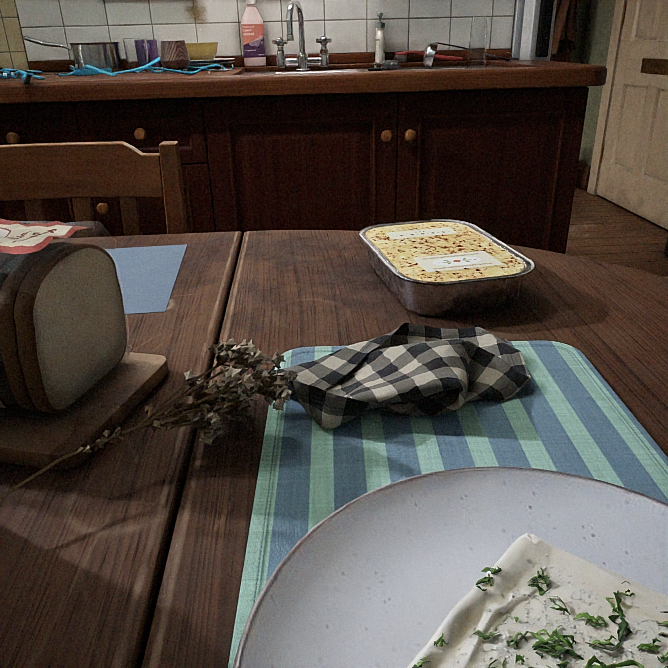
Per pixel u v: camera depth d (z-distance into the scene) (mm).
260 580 320
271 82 1640
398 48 2260
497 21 2244
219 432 413
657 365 522
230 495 385
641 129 3617
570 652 232
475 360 496
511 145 1795
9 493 356
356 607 294
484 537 334
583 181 4334
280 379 448
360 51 2256
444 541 332
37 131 1691
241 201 1817
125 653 288
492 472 361
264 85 1642
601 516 338
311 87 1652
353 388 481
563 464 400
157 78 1640
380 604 297
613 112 3923
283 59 2139
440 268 630
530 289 683
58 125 1694
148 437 445
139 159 932
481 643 238
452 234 737
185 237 897
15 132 1688
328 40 2121
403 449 419
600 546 325
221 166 1763
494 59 2293
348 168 1791
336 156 1774
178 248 848
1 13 2128
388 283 684
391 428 441
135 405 478
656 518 329
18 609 311
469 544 330
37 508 379
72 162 939
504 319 613
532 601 254
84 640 294
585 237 3347
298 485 387
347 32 2226
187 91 1636
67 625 302
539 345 553
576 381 495
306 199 1821
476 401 471
